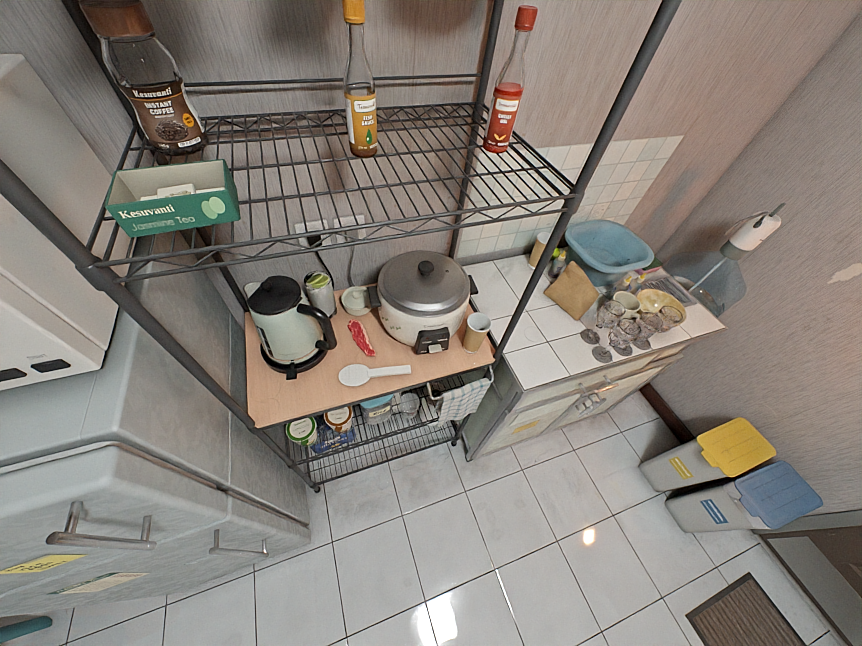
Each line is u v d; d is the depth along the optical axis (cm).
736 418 131.3
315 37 56.7
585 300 101.6
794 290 113.4
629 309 99.7
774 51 89.5
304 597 120.1
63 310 38.2
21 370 38.2
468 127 78.1
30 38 46.8
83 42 48.7
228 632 113.2
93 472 36.7
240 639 112.4
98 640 110.0
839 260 102.0
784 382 121.7
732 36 82.0
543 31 67.4
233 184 43.2
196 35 51.9
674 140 103.2
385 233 94.8
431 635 116.2
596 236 119.1
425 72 66.3
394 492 143.3
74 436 38.5
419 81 67.2
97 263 35.3
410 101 69.6
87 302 42.3
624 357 95.1
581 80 78.2
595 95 82.4
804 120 102.4
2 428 38.5
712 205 130.8
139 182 40.5
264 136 65.8
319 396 81.5
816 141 101.0
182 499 49.5
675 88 88.4
